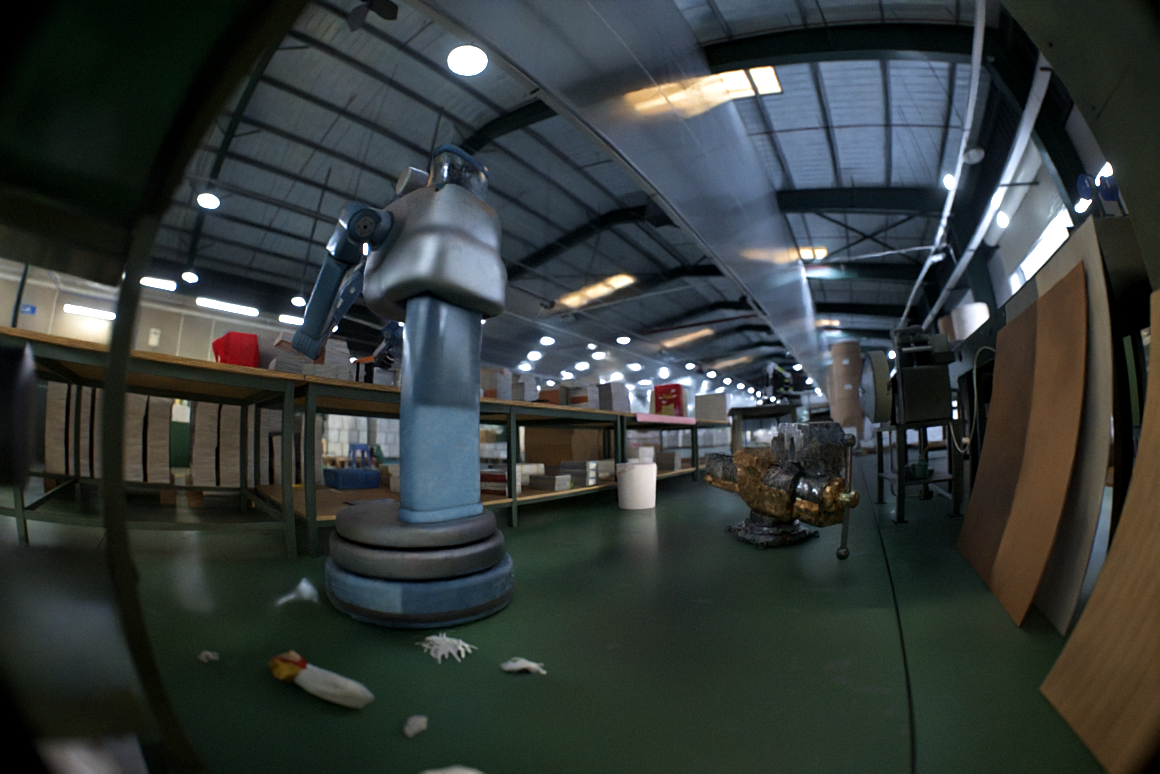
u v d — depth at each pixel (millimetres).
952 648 545
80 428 1154
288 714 428
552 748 488
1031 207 4398
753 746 452
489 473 2587
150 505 1506
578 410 2996
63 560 155
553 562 1646
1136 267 509
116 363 265
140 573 694
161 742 191
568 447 5467
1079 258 499
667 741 499
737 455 2004
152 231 301
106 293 3724
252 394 1872
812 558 1426
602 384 4697
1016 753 190
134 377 1200
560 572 1506
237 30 175
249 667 522
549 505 3312
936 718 366
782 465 1746
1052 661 320
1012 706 288
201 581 838
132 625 216
